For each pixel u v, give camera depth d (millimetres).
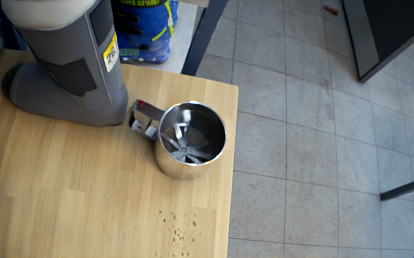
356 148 1777
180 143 566
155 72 606
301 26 1941
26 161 483
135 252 503
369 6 1846
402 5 1530
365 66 1877
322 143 1707
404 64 2213
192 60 644
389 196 1661
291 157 1620
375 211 1696
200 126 577
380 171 1790
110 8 330
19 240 444
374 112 1916
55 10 257
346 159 1729
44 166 492
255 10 1860
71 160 511
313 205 1582
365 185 1723
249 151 1557
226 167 594
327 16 2068
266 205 1505
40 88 441
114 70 413
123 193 524
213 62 1645
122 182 529
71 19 281
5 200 453
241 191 1487
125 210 518
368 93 1951
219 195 575
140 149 555
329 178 1657
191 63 654
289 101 1719
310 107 1753
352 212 1644
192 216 550
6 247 433
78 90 410
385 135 1890
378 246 1639
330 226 1578
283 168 1588
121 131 553
